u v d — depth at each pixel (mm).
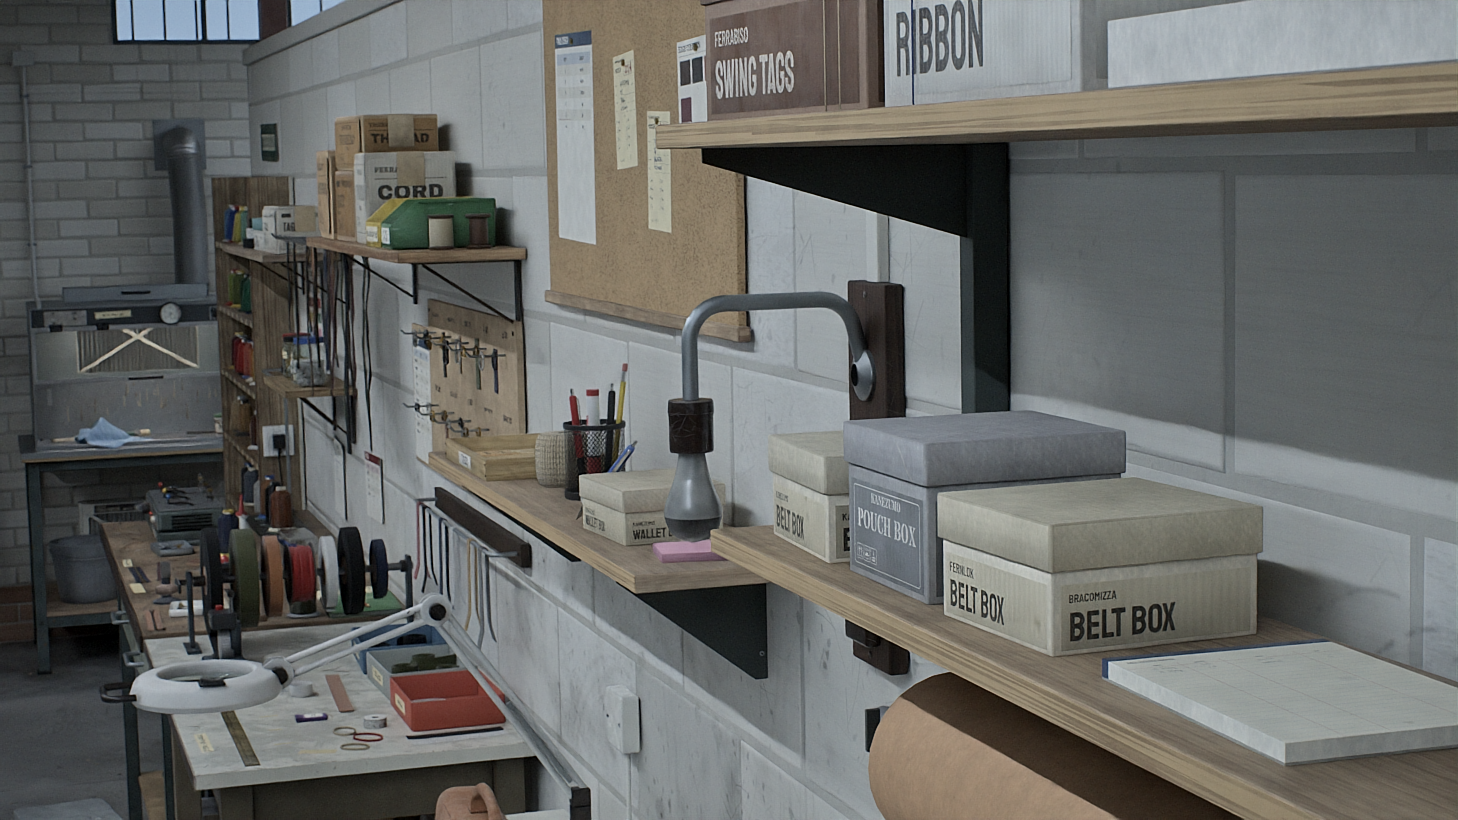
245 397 7223
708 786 2855
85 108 8797
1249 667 1307
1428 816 1048
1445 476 1377
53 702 7858
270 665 3077
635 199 2977
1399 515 1426
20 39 8697
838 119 1477
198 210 8799
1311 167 1499
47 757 7111
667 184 2834
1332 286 1482
